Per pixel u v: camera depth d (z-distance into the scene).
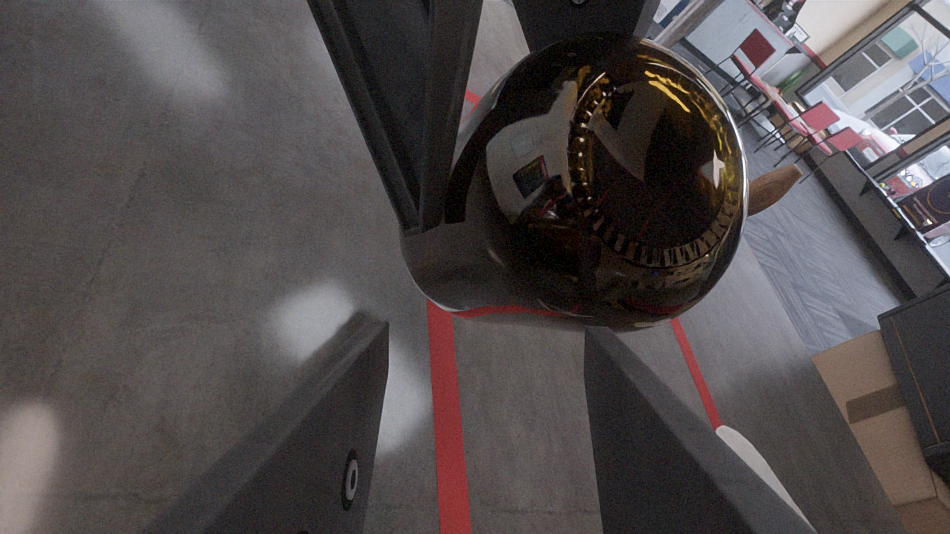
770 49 5.632
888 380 0.726
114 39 0.285
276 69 0.352
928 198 6.597
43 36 0.260
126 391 0.196
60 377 0.186
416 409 0.267
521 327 0.353
